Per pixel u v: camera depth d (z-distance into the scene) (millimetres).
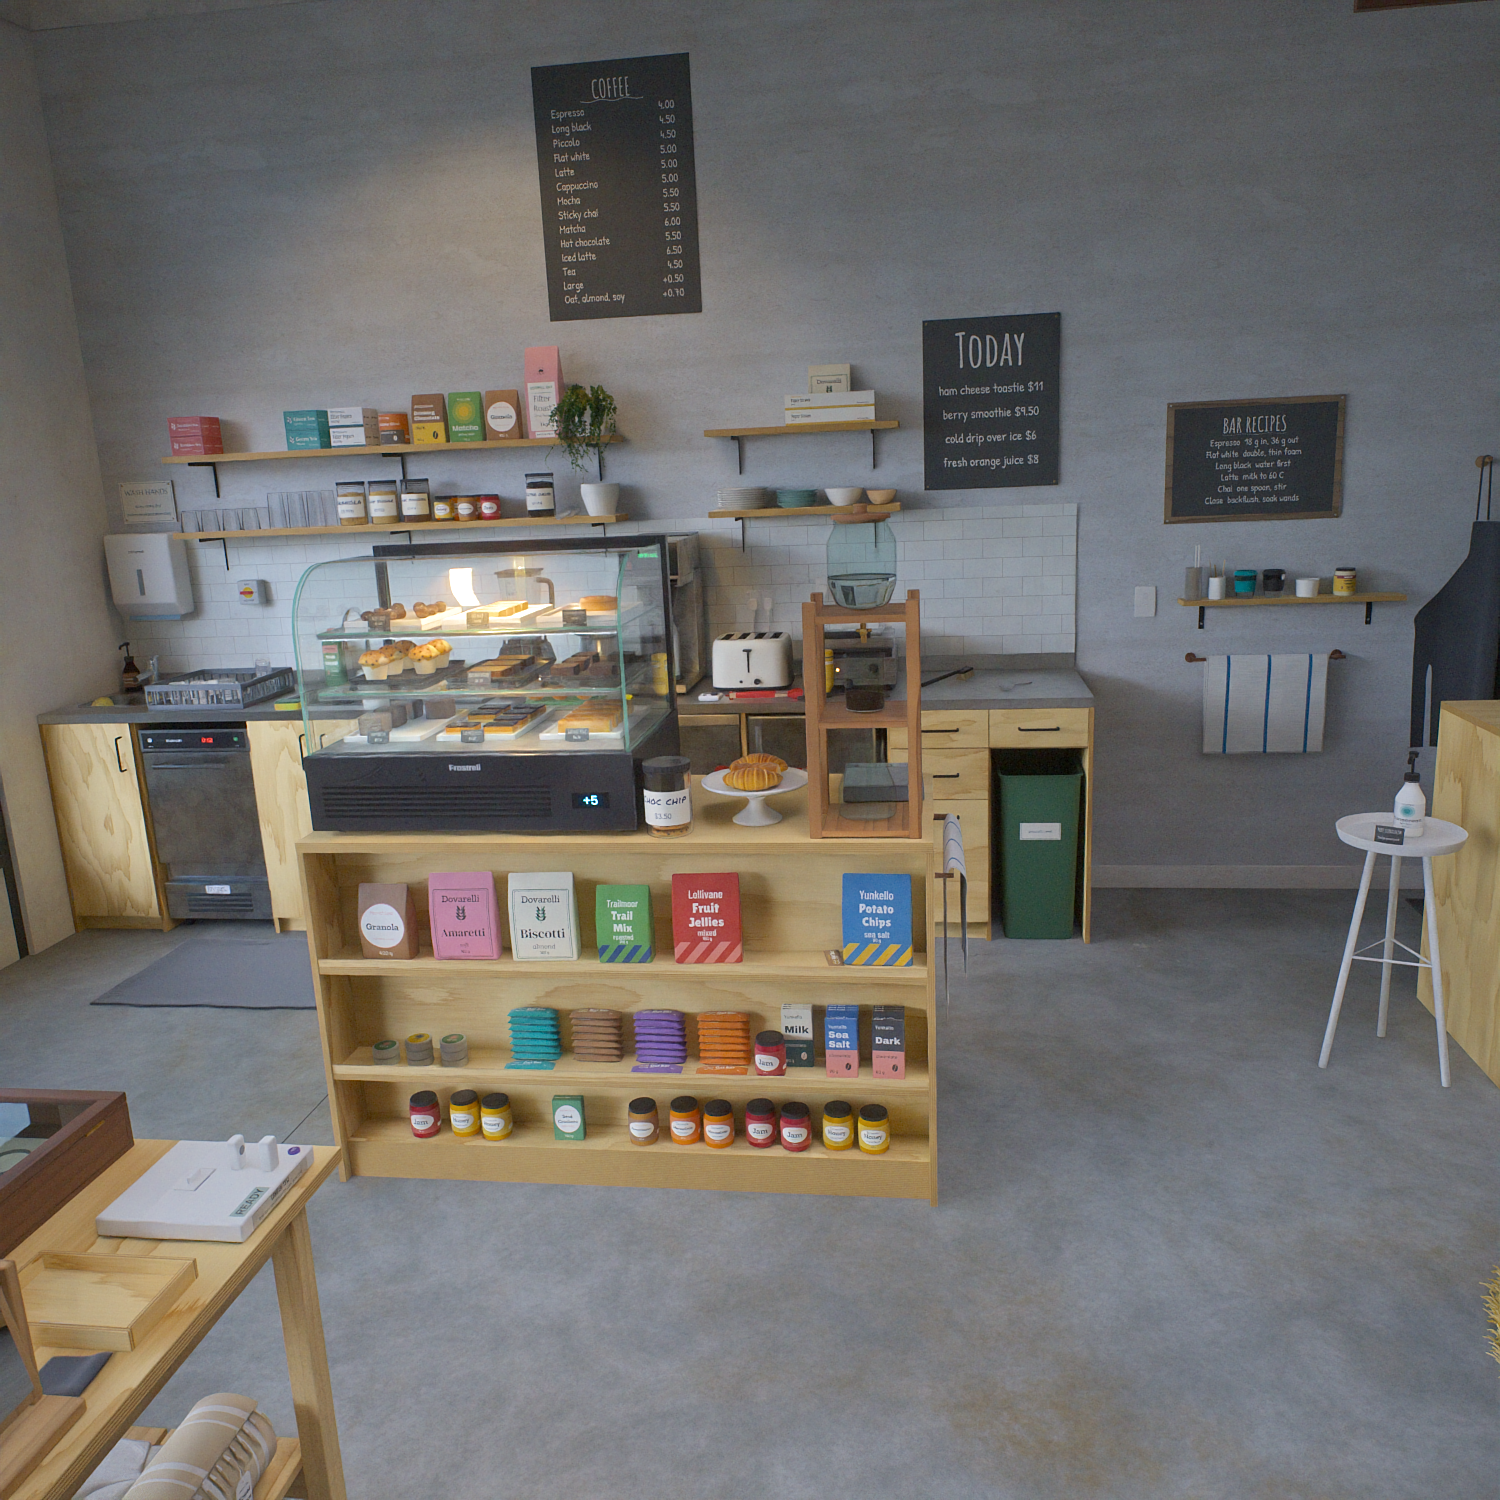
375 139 4724
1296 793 4808
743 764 2913
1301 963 4176
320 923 3012
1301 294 4402
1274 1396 2288
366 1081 3226
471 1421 2316
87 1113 1829
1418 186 4274
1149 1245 2737
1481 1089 3324
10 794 4662
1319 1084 3388
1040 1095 3396
